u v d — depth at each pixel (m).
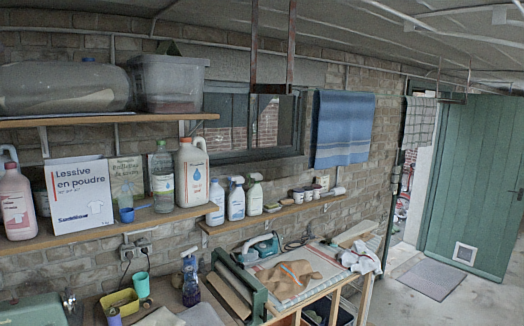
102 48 1.129
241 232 1.762
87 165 0.908
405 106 1.575
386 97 2.377
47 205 1.000
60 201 0.874
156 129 1.332
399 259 3.368
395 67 2.372
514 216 2.686
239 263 1.324
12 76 0.745
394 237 3.924
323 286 1.464
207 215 1.469
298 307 1.364
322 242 1.888
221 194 1.462
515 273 2.995
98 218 0.961
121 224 0.997
